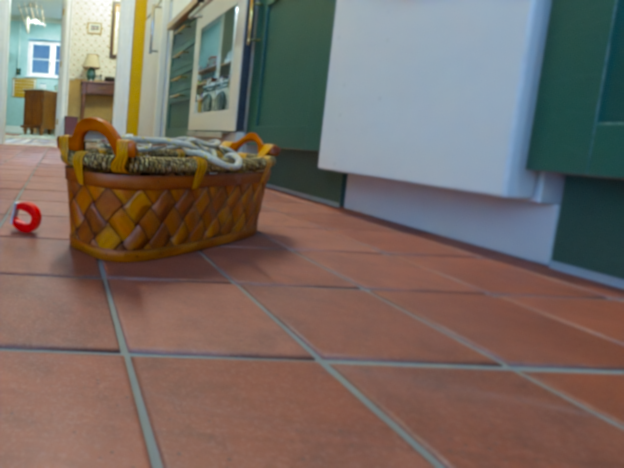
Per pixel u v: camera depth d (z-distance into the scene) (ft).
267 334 1.155
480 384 0.971
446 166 2.280
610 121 1.659
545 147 1.854
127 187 1.650
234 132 4.957
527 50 1.924
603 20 1.680
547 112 1.854
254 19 4.841
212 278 1.588
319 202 3.735
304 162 4.017
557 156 1.807
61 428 0.751
